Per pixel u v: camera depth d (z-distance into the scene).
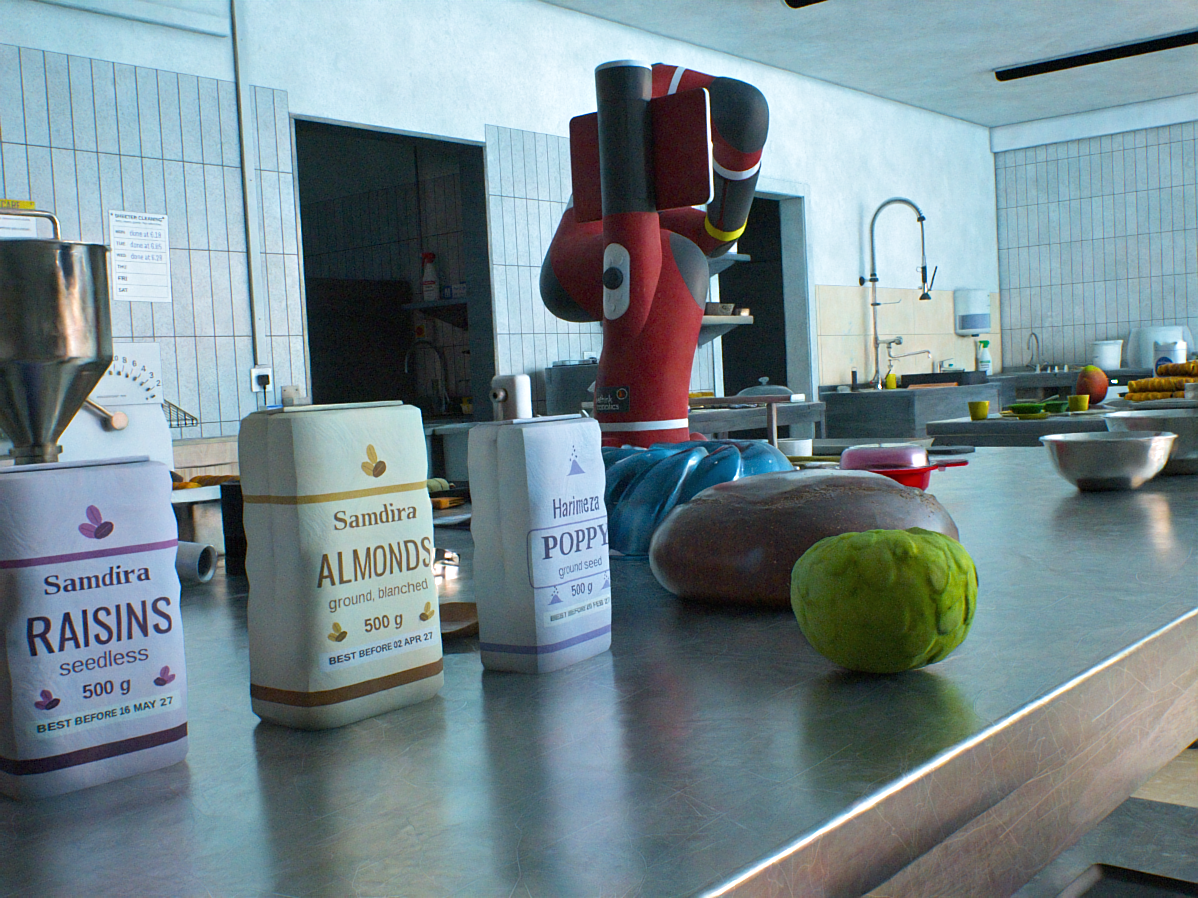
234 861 0.467
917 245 8.552
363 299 6.767
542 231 5.744
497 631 0.754
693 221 2.501
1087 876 1.959
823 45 6.789
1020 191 9.409
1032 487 1.662
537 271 5.717
